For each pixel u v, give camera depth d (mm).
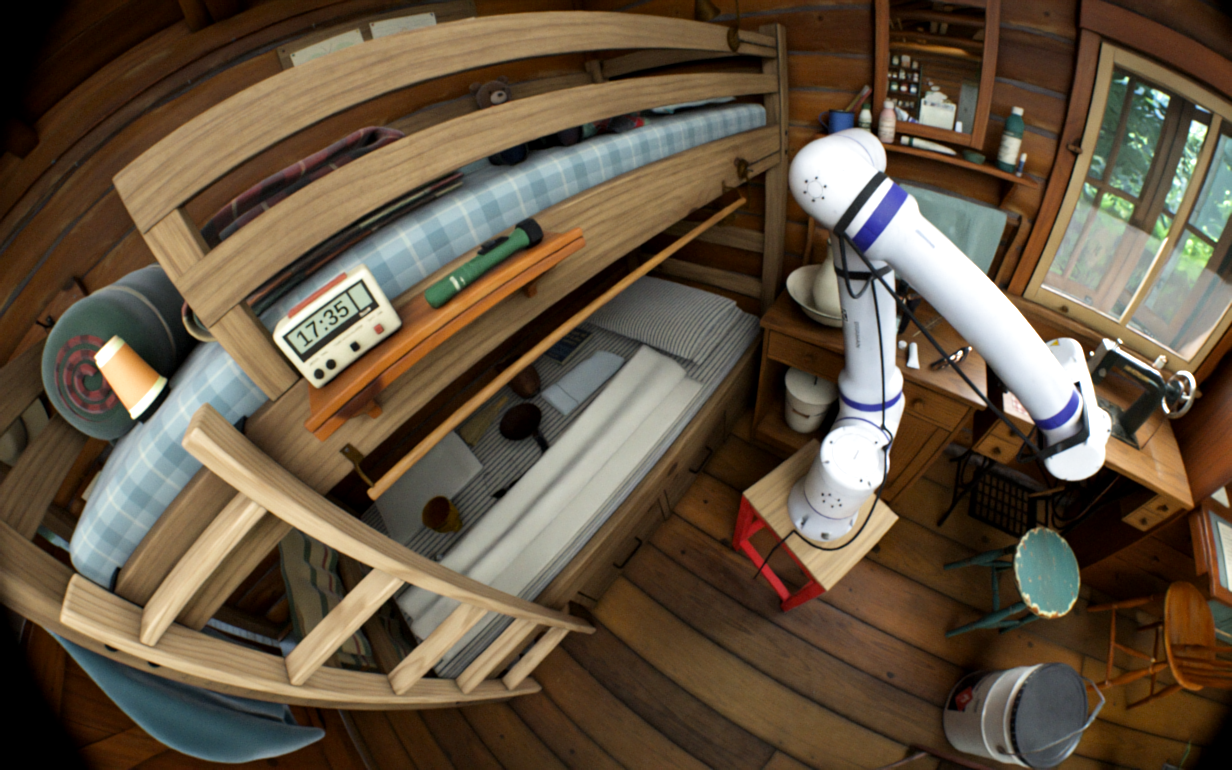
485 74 950
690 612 1118
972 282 318
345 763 533
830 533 723
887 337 585
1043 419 299
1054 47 287
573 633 1109
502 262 372
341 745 600
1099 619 475
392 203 399
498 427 1311
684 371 1324
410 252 370
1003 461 745
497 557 854
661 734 796
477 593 533
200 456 156
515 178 451
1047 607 455
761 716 788
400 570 378
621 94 469
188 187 124
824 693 793
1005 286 795
